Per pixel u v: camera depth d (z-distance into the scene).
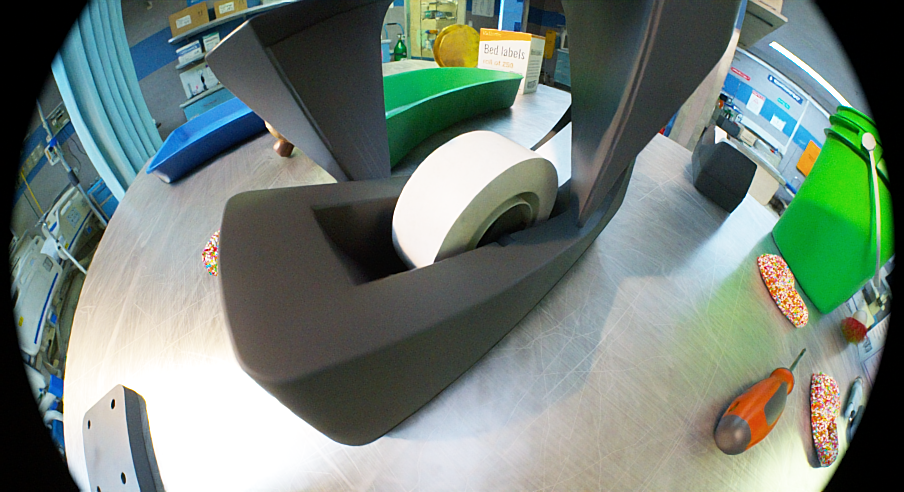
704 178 0.173
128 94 0.434
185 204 0.148
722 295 0.101
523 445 0.065
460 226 0.055
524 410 0.073
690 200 0.170
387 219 0.070
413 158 0.178
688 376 0.073
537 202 0.076
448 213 0.053
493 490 0.055
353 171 0.069
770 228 0.163
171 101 1.275
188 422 0.052
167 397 0.055
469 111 0.226
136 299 0.082
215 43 1.230
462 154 0.057
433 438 0.067
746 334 0.081
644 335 0.089
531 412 0.072
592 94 0.054
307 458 0.057
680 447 0.054
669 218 0.147
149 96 1.026
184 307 0.086
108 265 0.094
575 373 0.081
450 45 0.369
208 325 0.083
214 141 0.196
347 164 0.066
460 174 0.055
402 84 0.244
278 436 0.060
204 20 0.942
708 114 0.683
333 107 0.057
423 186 0.058
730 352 0.076
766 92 1.604
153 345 0.068
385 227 0.072
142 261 0.103
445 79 0.273
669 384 0.073
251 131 0.230
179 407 0.054
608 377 0.078
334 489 0.051
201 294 0.093
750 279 0.108
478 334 0.052
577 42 0.056
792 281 0.086
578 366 0.082
